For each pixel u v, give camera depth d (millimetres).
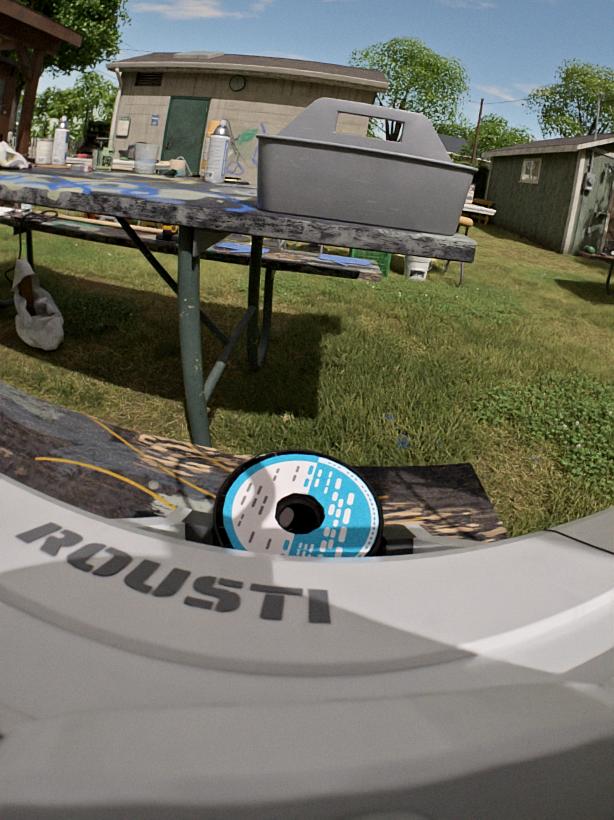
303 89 6359
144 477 295
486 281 3497
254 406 1073
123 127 5674
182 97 5886
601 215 6745
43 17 2044
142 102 5701
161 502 271
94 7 5065
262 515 76
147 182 718
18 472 192
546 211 7487
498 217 9797
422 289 2795
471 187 3284
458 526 341
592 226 6748
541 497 849
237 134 6282
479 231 8314
